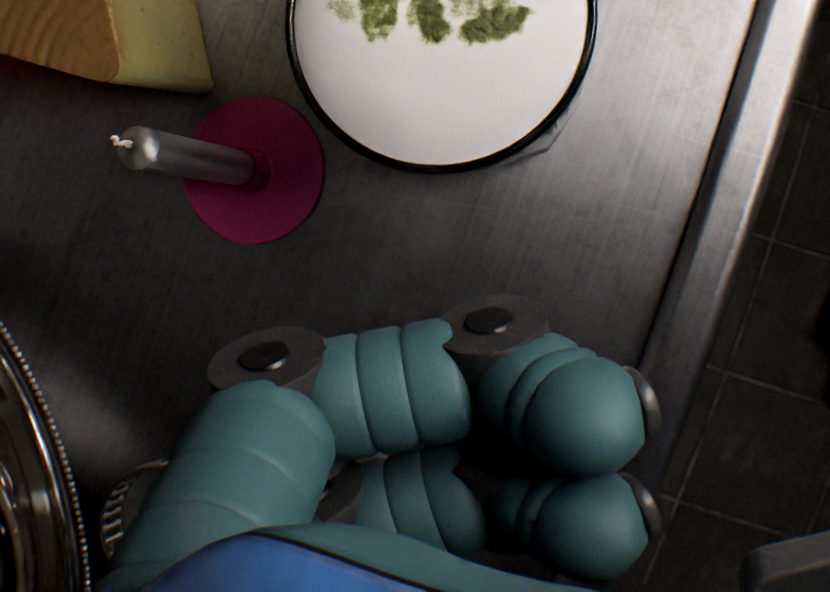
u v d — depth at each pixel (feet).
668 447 1.215
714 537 3.804
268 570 0.273
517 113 0.894
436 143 0.902
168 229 1.424
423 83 0.902
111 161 1.458
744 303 3.951
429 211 1.360
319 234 1.382
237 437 0.411
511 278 1.325
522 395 0.425
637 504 0.421
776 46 1.272
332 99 0.929
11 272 1.459
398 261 1.356
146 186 1.441
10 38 1.226
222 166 1.256
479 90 0.894
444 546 0.456
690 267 1.247
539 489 0.435
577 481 0.431
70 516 1.272
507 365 0.439
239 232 1.396
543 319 0.459
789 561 0.237
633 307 1.289
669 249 1.293
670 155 1.313
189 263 1.410
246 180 1.349
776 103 1.260
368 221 1.373
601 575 0.412
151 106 1.460
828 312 3.879
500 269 1.329
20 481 1.323
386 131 0.911
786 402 3.848
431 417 0.447
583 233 1.317
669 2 1.347
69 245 1.448
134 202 1.440
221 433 0.415
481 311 0.473
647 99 1.331
